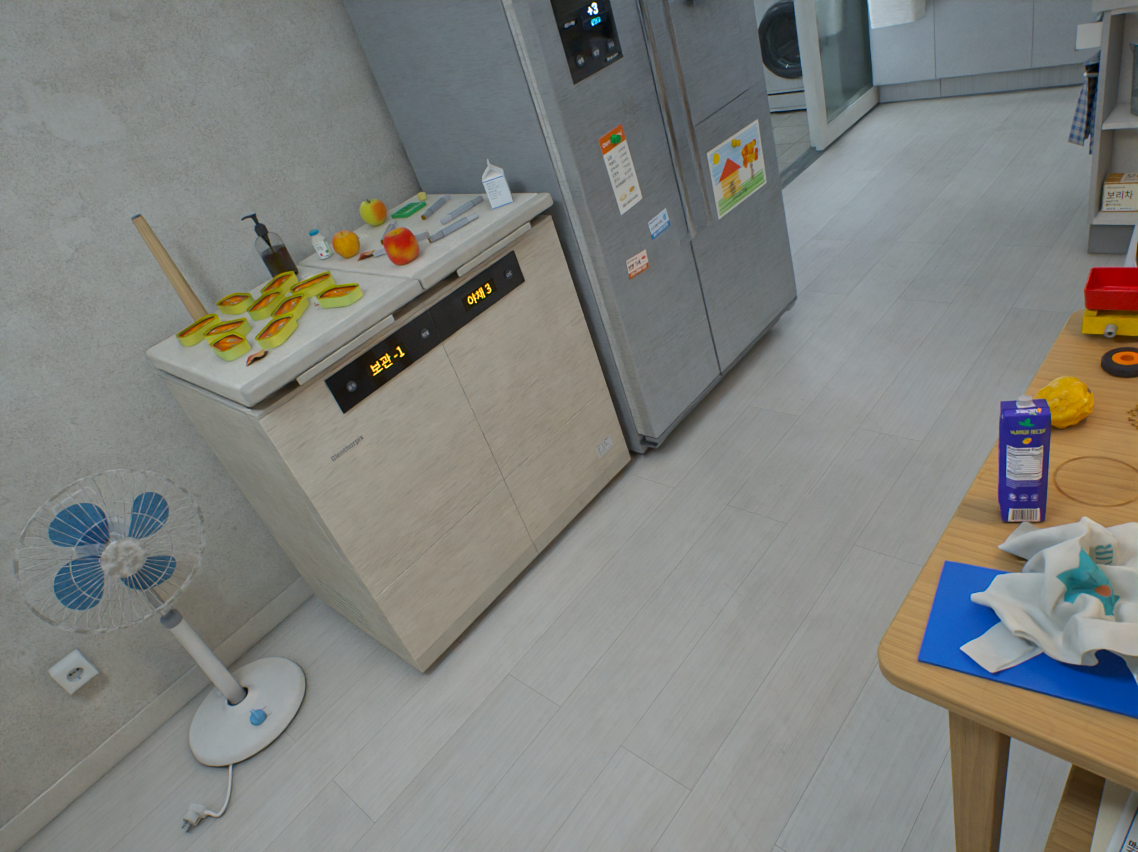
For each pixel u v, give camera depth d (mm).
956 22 4066
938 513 1940
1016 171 3358
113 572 1651
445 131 2140
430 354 1799
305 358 1542
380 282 1759
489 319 1909
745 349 2633
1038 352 2331
